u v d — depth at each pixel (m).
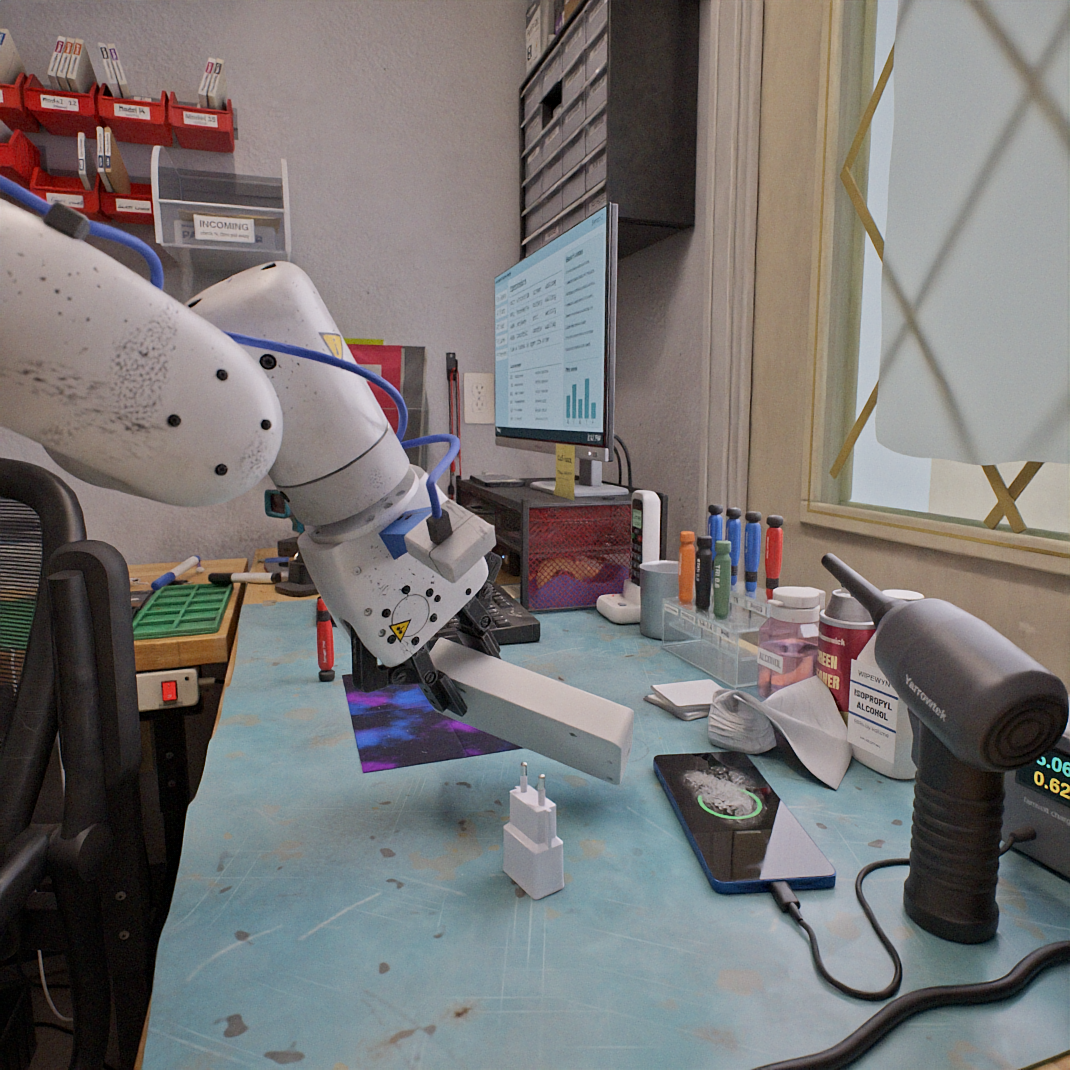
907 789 0.554
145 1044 0.333
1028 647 0.787
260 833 0.495
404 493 0.441
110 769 0.738
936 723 0.376
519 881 0.441
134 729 0.744
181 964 0.368
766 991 0.360
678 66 1.266
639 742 0.636
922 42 0.878
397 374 1.544
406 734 0.651
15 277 0.253
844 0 1.003
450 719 0.683
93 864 0.718
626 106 1.245
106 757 0.737
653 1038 0.333
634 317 1.561
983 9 0.803
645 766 0.592
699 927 0.405
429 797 0.545
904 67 0.904
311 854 0.474
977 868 0.387
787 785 0.561
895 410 0.942
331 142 1.581
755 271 1.207
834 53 0.997
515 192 1.723
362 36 1.575
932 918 0.397
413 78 1.619
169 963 0.368
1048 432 0.751
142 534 1.560
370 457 0.416
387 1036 0.334
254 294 0.362
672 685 0.734
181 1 1.460
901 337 0.931
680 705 0.682
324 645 0.778
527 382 1.215
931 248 0.880
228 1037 0.334
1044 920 0.410
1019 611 0.795
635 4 1.228
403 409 0.412
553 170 1.596
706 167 1.274
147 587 1.306
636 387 1.568
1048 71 0.738
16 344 0.253
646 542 1.005
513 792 0.448
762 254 1.187
